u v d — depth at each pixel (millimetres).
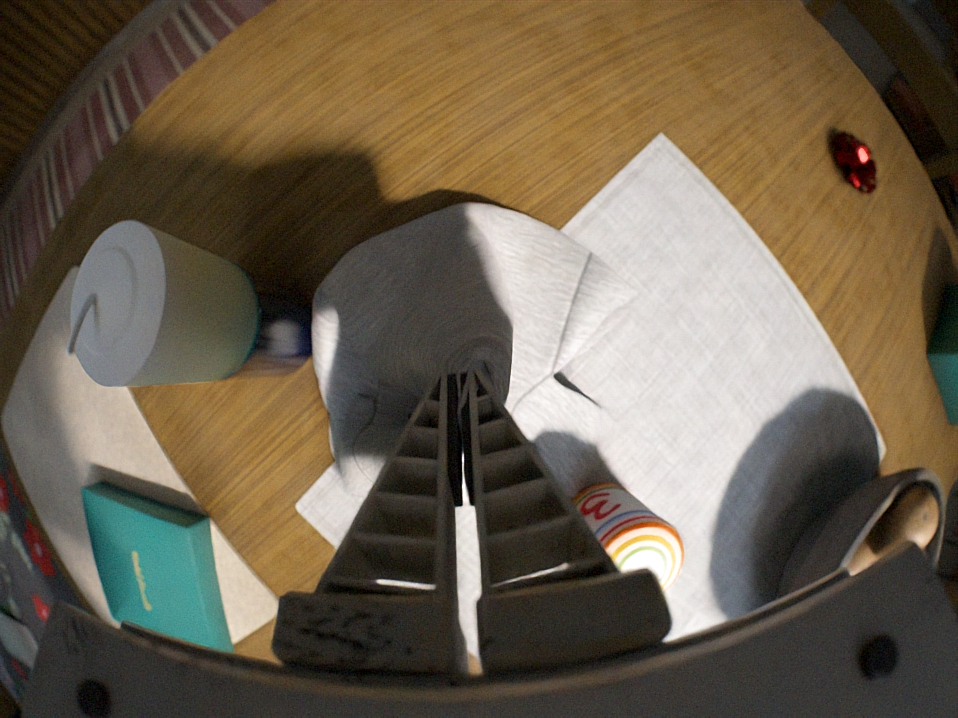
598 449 245
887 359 258
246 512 237
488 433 87
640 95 252
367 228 243
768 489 249
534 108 249
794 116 259
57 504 224
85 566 224
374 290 220
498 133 247
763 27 261
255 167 241
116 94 963
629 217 249
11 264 927
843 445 253
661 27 255
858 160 236
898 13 228
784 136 257
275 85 242
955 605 1100
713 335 249
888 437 257
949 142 304
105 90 960
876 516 161
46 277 230
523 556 68
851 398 254
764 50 260
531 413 228
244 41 242
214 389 237
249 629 231
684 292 249
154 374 108
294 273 241
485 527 65
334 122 244
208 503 235
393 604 51
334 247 242
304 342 222
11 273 927
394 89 245
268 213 241
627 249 248
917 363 261
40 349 226
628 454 246
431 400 95
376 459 160
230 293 141
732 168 254
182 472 235
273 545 237
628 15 254
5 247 923
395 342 165
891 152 266
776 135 257
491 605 50
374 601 51
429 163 245
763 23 261
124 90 965
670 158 251
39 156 943
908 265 262
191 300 114
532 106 249
